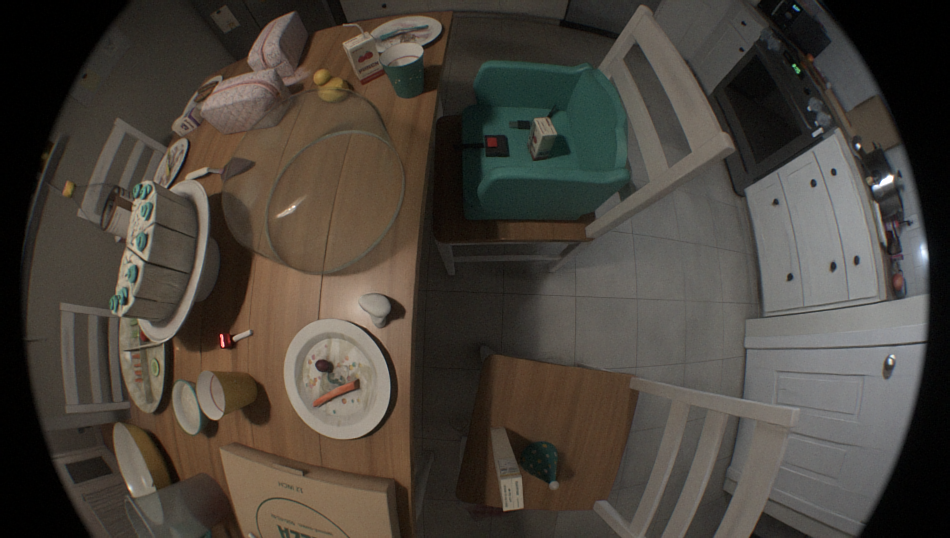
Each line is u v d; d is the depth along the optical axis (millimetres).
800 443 598
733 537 217
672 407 510
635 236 1202
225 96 333
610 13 1145
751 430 957
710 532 972
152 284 230
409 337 395
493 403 668
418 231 415
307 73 468
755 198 1065
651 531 1000
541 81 563
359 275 406
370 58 406
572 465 645
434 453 1073
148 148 756
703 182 1259
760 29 536
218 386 333
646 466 1060
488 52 1354
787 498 531
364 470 367
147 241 209
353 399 381
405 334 396
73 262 372
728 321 1154
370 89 455
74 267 382
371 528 311
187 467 345
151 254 217
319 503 314
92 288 517
